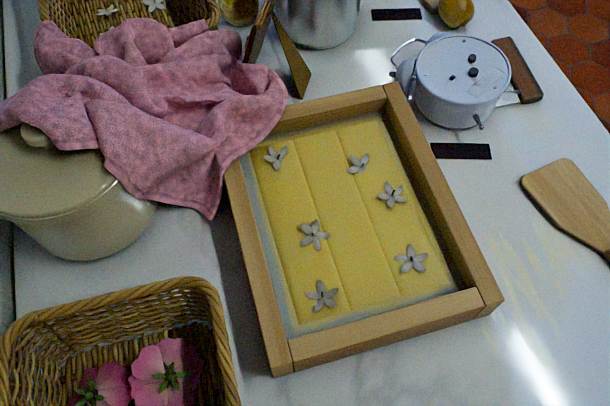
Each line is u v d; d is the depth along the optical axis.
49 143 0.468
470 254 0.519
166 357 0.486
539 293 0.552
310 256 0.540
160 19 0.750
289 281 0.527
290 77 0.703
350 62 0.717
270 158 0.595
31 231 0.499
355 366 0.513
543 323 0.535
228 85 0.630
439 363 0.515
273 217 0.563
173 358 0.489
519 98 0.677
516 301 0.547
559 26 2.041
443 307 0.492
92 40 0.727
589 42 1.998
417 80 0.634
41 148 0.483
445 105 0.615
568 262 0.569
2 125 0.477
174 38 0.616
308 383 0.505
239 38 0.676
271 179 0.587
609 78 1.906
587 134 0.657
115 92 0.508
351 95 0.623
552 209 0.593
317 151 0.607
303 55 0.724
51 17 0.662
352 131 0.621
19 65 0.713
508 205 0.605
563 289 0.554
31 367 0.464
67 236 0.503
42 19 0.629
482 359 0.517
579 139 0.653
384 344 0.514
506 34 0.746
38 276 0.560
